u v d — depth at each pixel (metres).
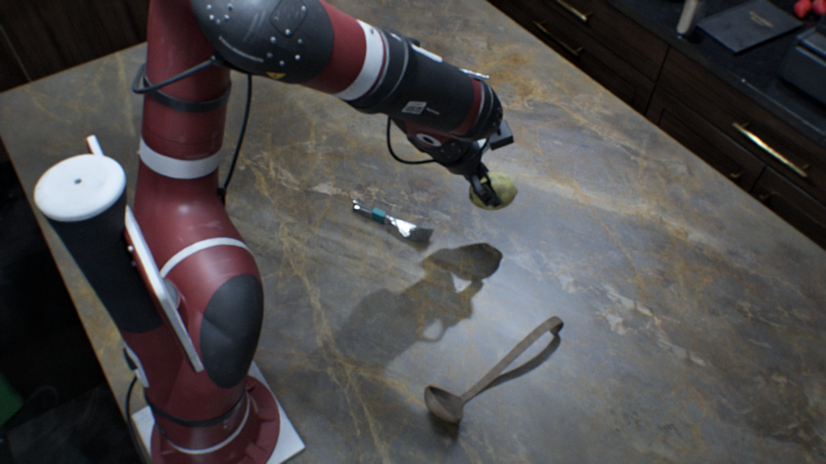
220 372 0.866
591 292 1.309
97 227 0.645
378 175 1.507
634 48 1.750
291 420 1.142
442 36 1.842
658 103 1.761
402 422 1.140
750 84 1.481
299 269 1.342
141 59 1.773
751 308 1.286
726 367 1.207
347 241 1.387
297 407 1.156
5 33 2.161
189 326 0.847
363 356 1.219
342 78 0.716
